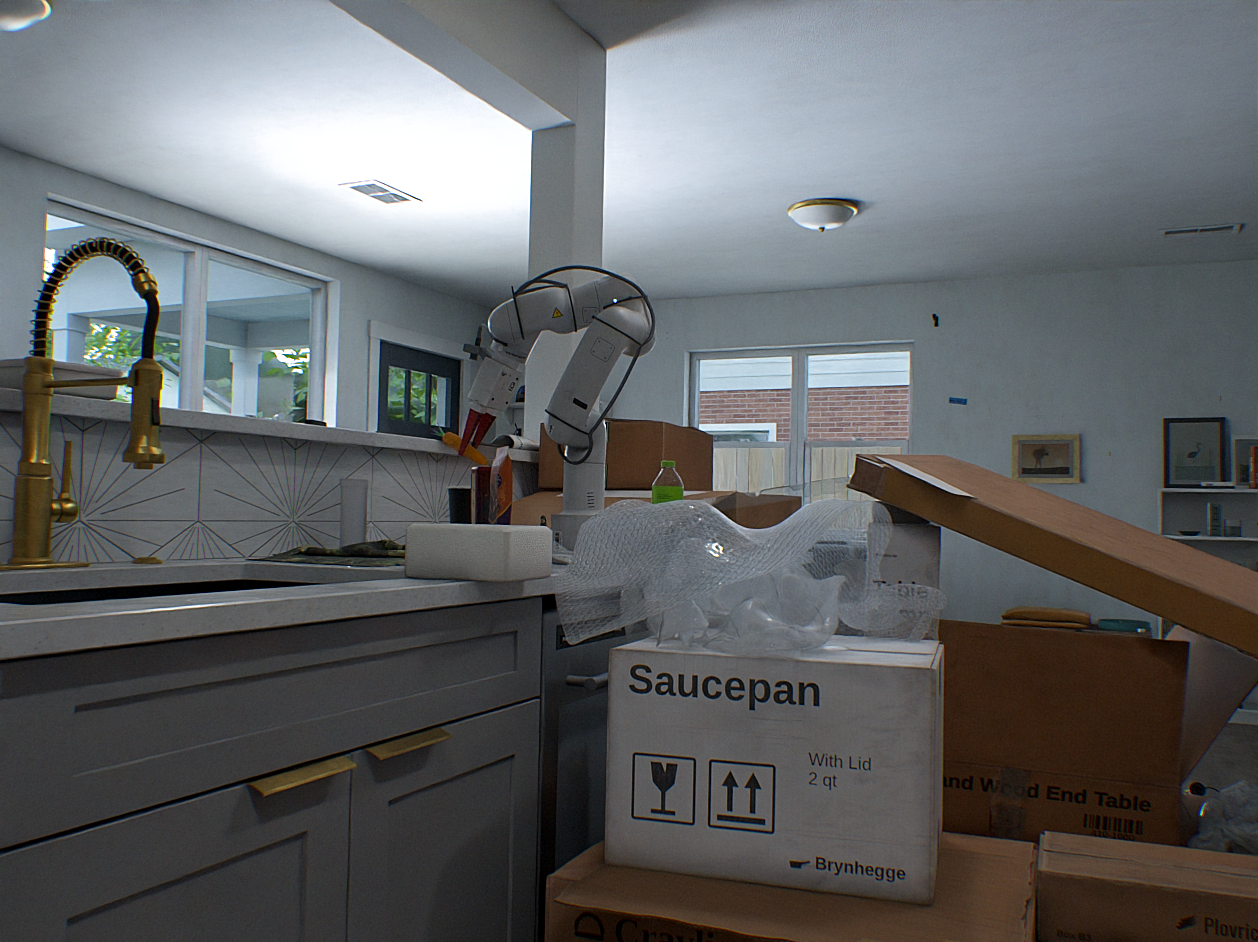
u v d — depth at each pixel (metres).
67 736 0.952
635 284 2.080
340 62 3.569
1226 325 5.985
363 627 1.317
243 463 2.022
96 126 4.223
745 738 1.475
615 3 3.116
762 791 1.466
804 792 1.449
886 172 4.588
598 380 1.991
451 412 7.423
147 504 1.826
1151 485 6.106
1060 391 6.330
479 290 7.239
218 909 1.117
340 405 6.389
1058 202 4.964
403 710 1.389
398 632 1.379
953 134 4.117
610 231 5.649
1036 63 3.461
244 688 1.150
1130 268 6.202
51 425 1.664
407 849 1.407
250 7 3.186
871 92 3.728
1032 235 5.548
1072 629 5.777
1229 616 1.731
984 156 4.359
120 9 3.215
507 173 4.712
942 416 6.605
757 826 1.465
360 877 1.312
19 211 4.550
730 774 1.479
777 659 1.466
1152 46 3.318
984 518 1.930
